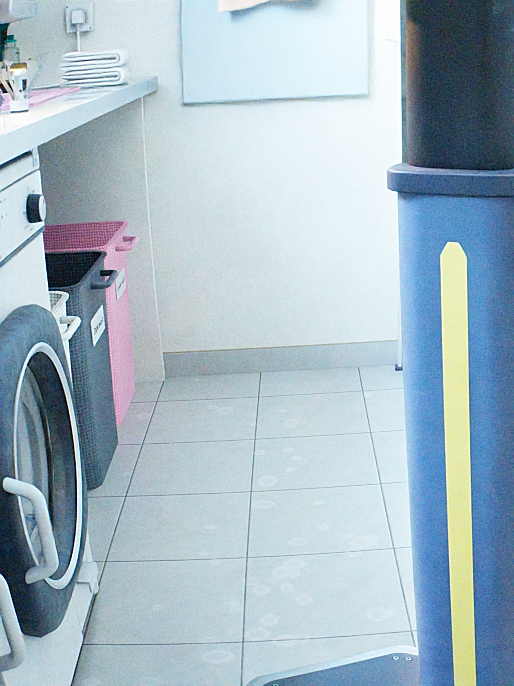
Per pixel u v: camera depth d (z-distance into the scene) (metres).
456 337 0.715
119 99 2.062
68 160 2.612
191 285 2.813
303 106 2.766
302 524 2.009
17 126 1.302
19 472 1.440
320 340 2.935
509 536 0.747
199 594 1.717
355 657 1.161
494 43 0.675
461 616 0.773
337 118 2.795
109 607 1.643
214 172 2.754
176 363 2.847
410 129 0.713
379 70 2.789
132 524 1.962
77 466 1.468
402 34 0.723
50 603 1.194
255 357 2.896
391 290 2.946
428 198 0.698
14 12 2.306
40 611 1.152
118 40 2.605
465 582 0.764
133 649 1.522
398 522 2.031
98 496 2.076
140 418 2.534
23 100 1.576
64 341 1.884
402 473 2.264
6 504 1.088
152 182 2.720
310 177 2.818
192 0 2.597
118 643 1.534
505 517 0.743
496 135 0.691
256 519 2.021
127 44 2.613
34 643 1.212
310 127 2.784
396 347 2.982
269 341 2.902
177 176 2.733
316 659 1.542
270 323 2.890
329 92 2.742
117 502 2.055
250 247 2.826
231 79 2.673
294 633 1.614
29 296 1.411
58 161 2.606
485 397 0.720
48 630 1.181
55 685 1.282
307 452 2.366
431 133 0.701
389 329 2.972
